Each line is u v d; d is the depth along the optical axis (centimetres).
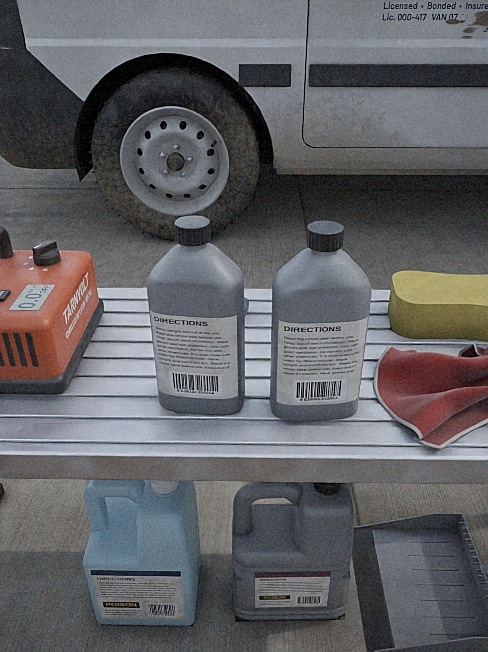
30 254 77.4
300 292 55.5
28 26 192.2
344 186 295.1
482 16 185.7
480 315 76.3
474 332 77.8
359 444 61.2
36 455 60.7
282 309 56.8
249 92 200.0
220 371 61.6
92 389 69.2
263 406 66.4
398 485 121.9
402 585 101.4
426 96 199.5
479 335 77.9
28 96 204.6
